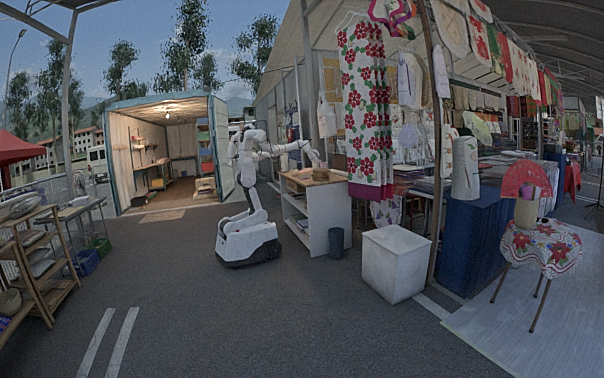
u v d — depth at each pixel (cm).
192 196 577.5
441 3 128.0
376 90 187.9
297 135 383.3
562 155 219.7
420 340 115.8
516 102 456.8
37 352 63.1
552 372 46.3
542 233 93.1
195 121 947.4
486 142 374.9
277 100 544.2
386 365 103.0
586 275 94.8
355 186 219.7
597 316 51.6
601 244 114.5
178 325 141.2
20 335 65.1
